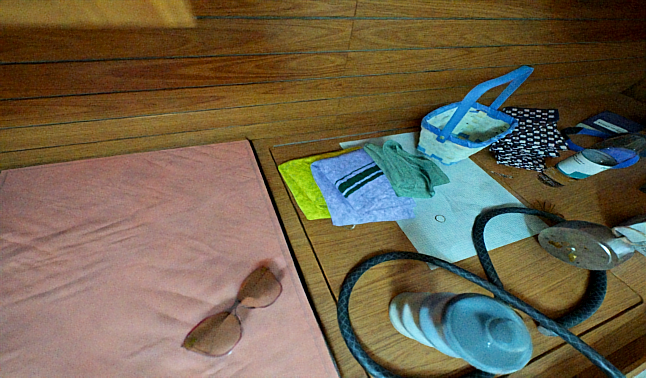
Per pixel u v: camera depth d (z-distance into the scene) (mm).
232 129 495
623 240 326
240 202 407
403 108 601
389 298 342
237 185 430
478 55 503
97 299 294
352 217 404
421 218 440
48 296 291
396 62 456
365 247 392
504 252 408
